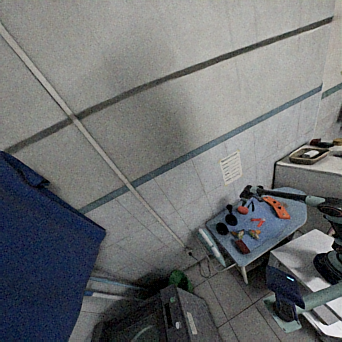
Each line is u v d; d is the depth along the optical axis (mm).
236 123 658
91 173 527
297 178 810
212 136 644
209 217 931
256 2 438
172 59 441
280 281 235
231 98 586
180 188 712
